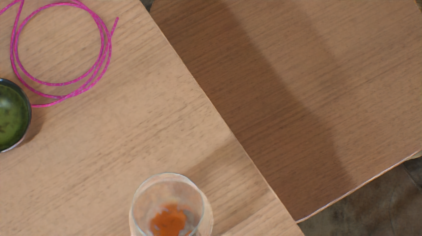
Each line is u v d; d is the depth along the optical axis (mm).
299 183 1356
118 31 1101
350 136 1374
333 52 1408
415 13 1424
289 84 1396
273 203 1045
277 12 1426
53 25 1103
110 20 1104
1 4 1111
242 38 1416
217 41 1415
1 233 1039
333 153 1367
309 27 1419
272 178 1358
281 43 1413
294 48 1411
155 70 1088
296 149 1370
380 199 1804
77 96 1080
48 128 1070
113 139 1066
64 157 1061
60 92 1082
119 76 1086
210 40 1415
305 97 1390
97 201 1048
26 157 1062
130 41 1097
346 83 1395
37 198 1049
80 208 1046
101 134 1068
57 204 1047
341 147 1370
